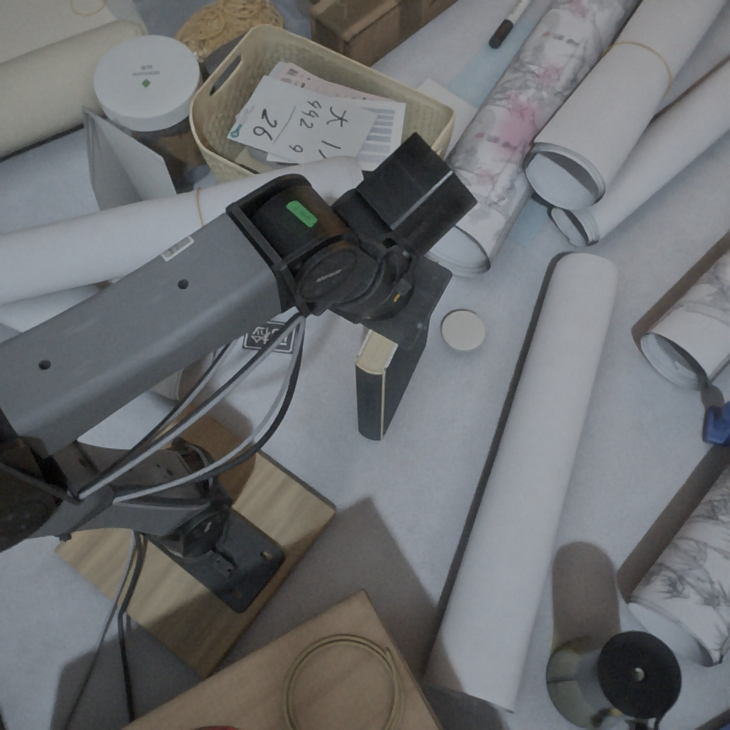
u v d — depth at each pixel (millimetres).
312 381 952
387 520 889
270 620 851
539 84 1000
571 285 927
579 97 956
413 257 596
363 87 1017
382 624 658
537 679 825
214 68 1009
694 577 784
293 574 868
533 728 808
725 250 1011
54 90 1016
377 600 857
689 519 838
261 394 947
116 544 868
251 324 517
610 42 1065
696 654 814
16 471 458
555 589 858
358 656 646
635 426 926
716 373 899
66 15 1167
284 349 968
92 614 856
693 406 934
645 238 1019
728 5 1163
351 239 517
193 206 857
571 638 839
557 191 977
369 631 654
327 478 908
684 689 819
